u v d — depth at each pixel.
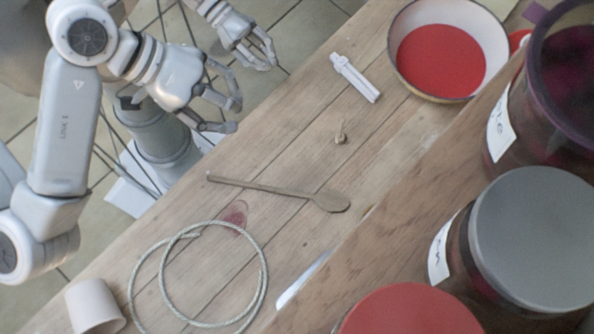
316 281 0.431
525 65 0.332
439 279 0.371
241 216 1.182
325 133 1.248
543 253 0.291
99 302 1.043
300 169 1.219
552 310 0.283
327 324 0.420
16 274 0.666
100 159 2.197
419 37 1.290
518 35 1.316
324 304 0.425
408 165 1.221
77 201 0.660
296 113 1.266
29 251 0.653
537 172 0.307
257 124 1.257
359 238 0.443
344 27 1.346
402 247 0.440
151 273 1.141
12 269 0.662
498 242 0.294
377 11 1.362
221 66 0.695
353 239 0.442
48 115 0.599
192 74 0.646
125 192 2.005
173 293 1.127
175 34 2.394
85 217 2.111
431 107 1.270
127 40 0.603
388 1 1.372
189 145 1.644
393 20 1.222
